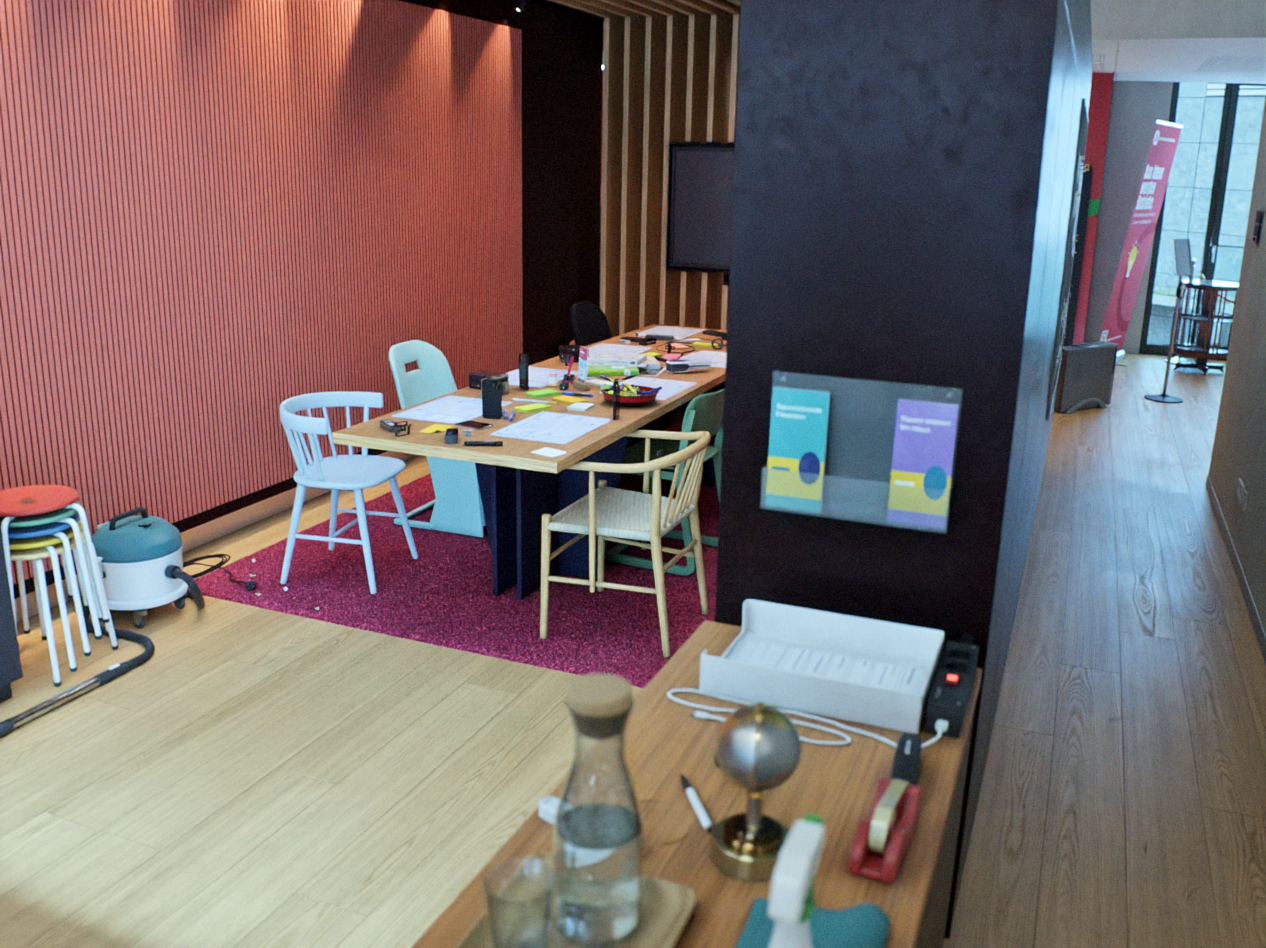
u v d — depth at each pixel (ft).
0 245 12.177
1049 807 10.022
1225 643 13.629
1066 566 16.251
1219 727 11.516
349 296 18.294
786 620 6.358
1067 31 6.818
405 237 19.601
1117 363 34.045
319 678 12.241
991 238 5.702
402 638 13.328
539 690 12.107
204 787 10.034
